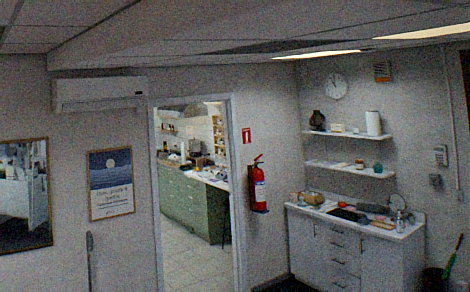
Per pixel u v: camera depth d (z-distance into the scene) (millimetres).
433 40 2001
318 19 849
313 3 644
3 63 2576
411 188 2565
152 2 1063
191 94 3184
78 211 2591
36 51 2544
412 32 1366
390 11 786
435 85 2452
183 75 3186
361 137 2850
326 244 2877
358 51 2618
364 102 3017
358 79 3082
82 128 2725
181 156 5212
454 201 2237
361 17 856
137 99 2753
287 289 3058
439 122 2407
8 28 1514
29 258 2387
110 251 2627
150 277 2712
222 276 3441
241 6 698
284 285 3133
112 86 2677
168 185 5156
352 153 3101
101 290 2540
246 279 3055
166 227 4856
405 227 2412
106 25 1445
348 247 2674
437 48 2448
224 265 3663
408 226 2418
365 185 2953
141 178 2843
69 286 2455
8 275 2309
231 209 3250
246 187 3248
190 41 1179
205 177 4367
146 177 2862
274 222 3313
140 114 2944
